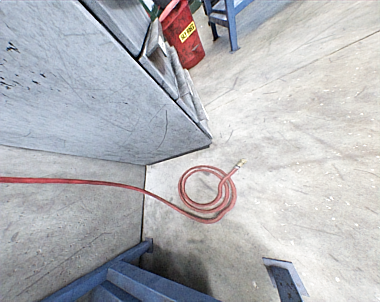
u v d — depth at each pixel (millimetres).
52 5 109
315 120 380
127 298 286
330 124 355
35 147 366
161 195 625
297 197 327
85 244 399
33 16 114
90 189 480
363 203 263
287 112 441
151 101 239
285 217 324
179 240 465
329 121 359
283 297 215
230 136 538
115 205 536
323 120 368
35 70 159
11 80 168
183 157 654
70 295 294
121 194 582
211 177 504
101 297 318
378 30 390
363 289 222
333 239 265
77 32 128
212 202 435
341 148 320
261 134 461
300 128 394
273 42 642
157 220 569
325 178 312
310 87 433
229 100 642
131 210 590
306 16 589
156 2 1986
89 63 159
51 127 281
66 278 337
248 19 902
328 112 370
